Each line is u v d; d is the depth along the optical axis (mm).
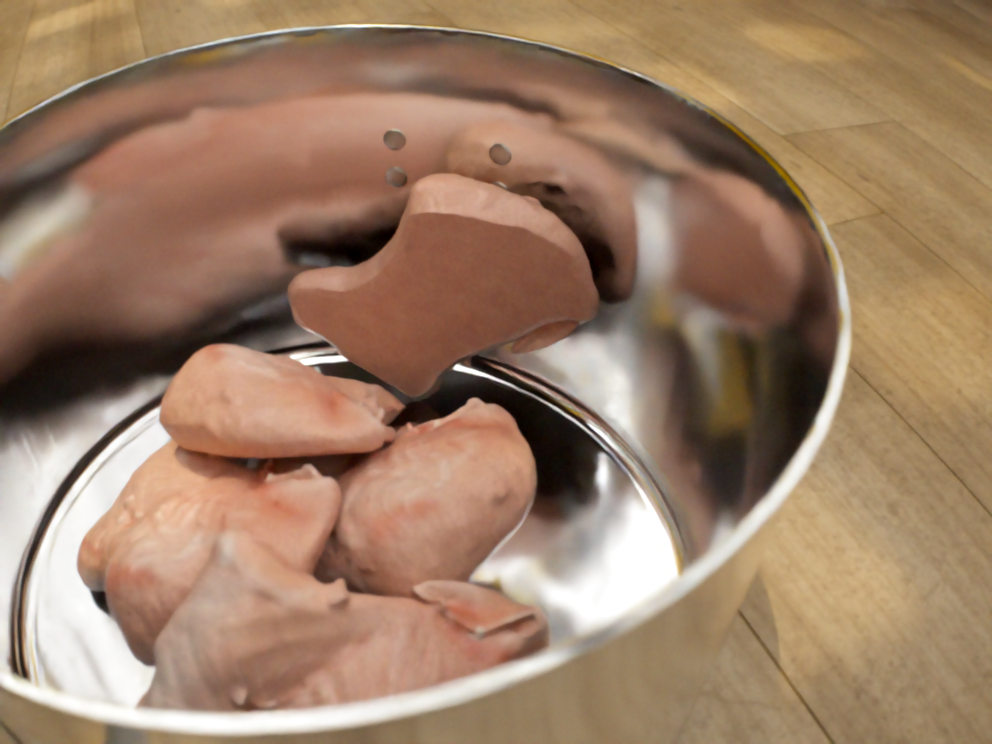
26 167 385
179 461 427
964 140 922
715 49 1063
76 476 489
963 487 509
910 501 501
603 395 521
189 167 463
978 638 422
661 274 434
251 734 157
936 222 760
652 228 427
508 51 432
